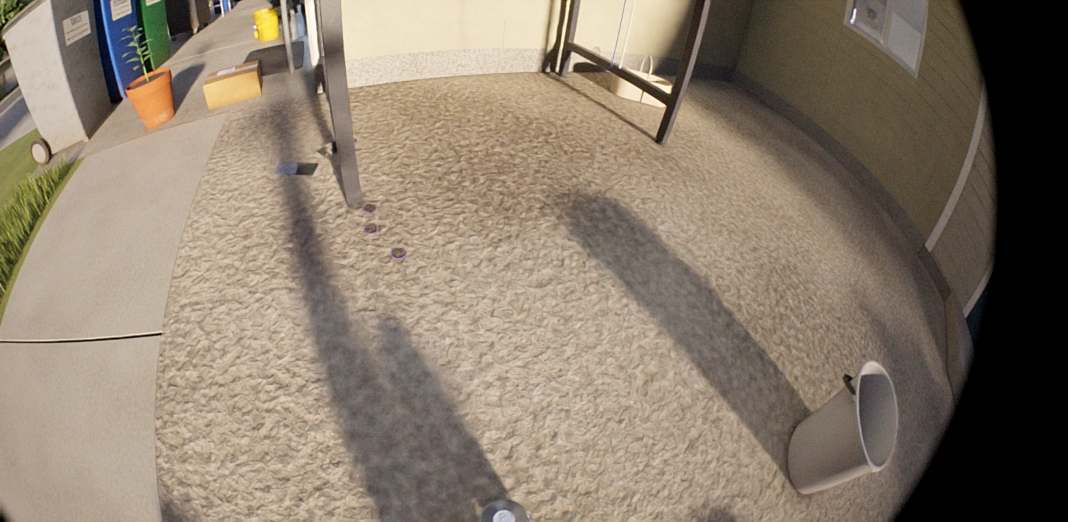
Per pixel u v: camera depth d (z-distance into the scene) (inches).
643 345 24.98
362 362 23.77
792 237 35.26
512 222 36.31
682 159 49.32
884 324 18.91
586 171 44.44
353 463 17.75
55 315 19.28
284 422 19.24
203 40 114.69
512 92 63.79
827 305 24.98
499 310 28.01
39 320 17.68
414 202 38.10
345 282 29.41
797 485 10.20
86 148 47.44
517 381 23.11
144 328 22.27
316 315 26.55
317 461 17.46
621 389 22.10
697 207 39.71
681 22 78.06
